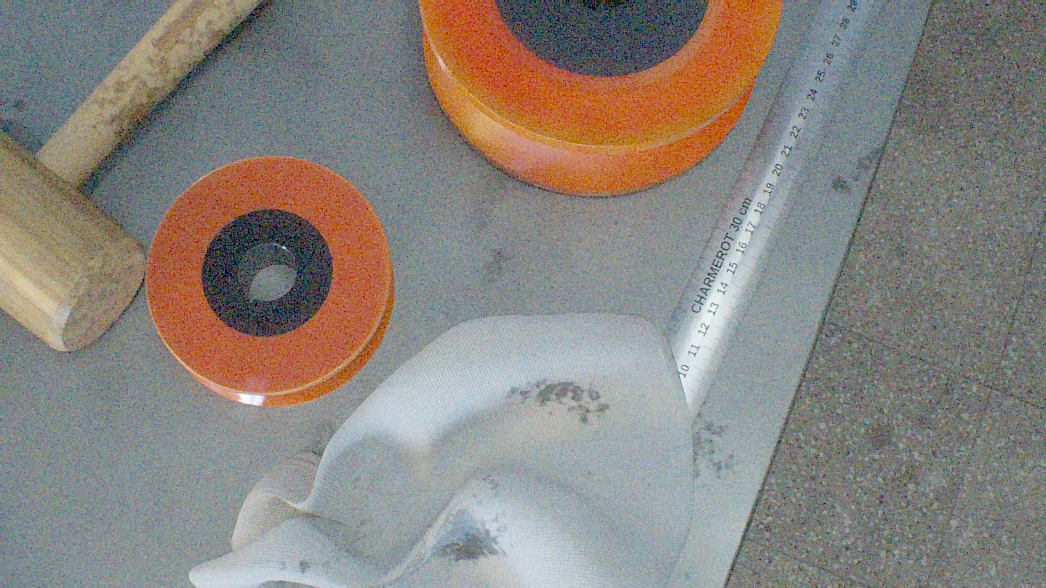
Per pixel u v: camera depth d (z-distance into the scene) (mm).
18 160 577
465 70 575
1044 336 1541
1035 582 1468
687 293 614
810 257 620
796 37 649
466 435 585
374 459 581
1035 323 1545
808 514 1486
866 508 1488
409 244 619
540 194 626
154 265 584
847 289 1553
